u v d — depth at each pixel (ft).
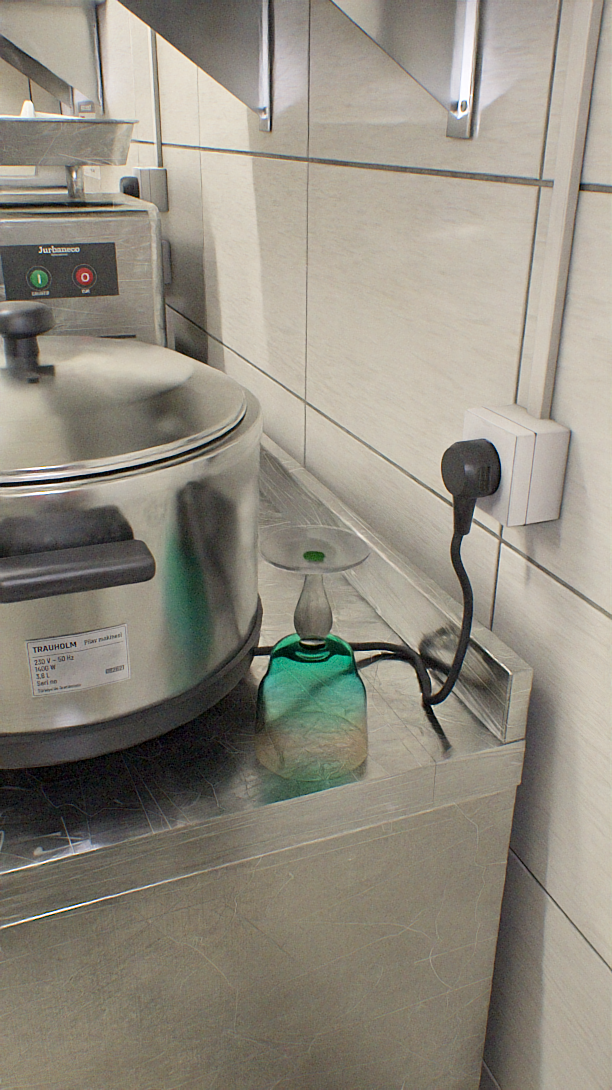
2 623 1.761
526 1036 2.521
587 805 2.095
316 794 1.985
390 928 2.245
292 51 3.036
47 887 1.818
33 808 1.930
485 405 2.251
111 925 1.916
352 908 2.168
